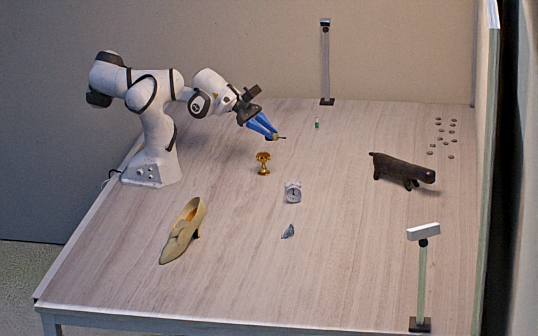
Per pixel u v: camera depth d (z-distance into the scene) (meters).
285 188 3.361
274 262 3.038
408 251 3.059
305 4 4.085
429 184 3.454
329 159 3.667
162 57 4.319
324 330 2.713
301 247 3.111
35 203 4.804
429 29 4.027
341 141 3.804
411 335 2.671
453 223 3.201
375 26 4.068
